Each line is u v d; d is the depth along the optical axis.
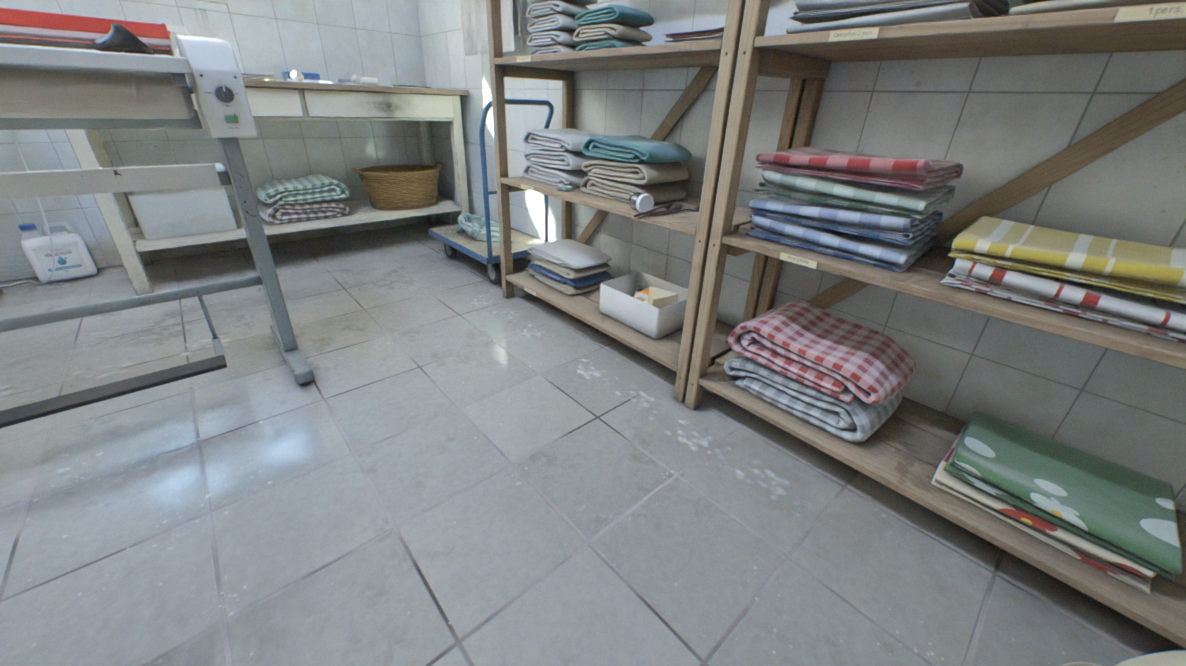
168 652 0.743
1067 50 0.846
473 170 2.838
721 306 1.687
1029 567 0.938
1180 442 0.920
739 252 1.185
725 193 1.103
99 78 1.036
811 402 1.147
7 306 1.864
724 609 0.838
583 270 1.863
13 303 1.891
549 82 2.081
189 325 1.769
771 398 1.228
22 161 1.870
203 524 0.963
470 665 0.741
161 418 1.267
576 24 1.566
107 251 2.287
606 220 2.037
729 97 1.043
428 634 0.781
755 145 1.426
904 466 1.028
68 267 2.103
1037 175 0.960
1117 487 0.895
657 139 1.682
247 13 2.331
